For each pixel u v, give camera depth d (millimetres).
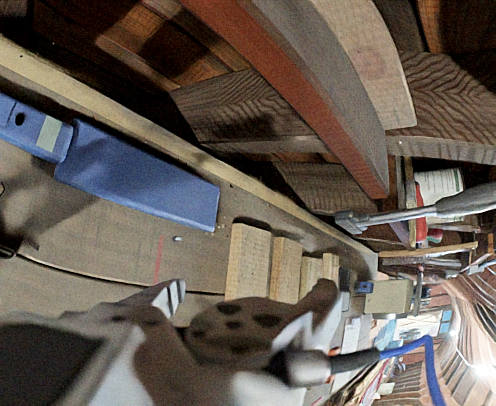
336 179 743
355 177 221
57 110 253
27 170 223
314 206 760
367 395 3329
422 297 7412
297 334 64
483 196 198
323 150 361
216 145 450
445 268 1734
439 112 245
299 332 64
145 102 634
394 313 1041
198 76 513
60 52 450
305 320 63
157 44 428
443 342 6114
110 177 292
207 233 430
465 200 215
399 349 60
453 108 233
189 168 412
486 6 185
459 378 3620
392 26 257
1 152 189
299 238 663
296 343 65
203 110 481
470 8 187
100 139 283
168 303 119
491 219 427
